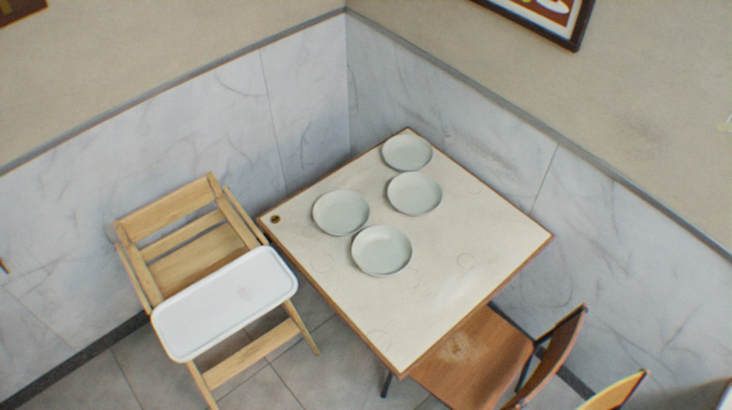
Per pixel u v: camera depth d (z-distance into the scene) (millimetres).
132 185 1622
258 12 1554
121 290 1881
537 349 1983
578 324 1259
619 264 1373
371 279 1418
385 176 1692
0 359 1608
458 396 1471
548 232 1530
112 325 1962
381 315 1340
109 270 1772
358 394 1910
